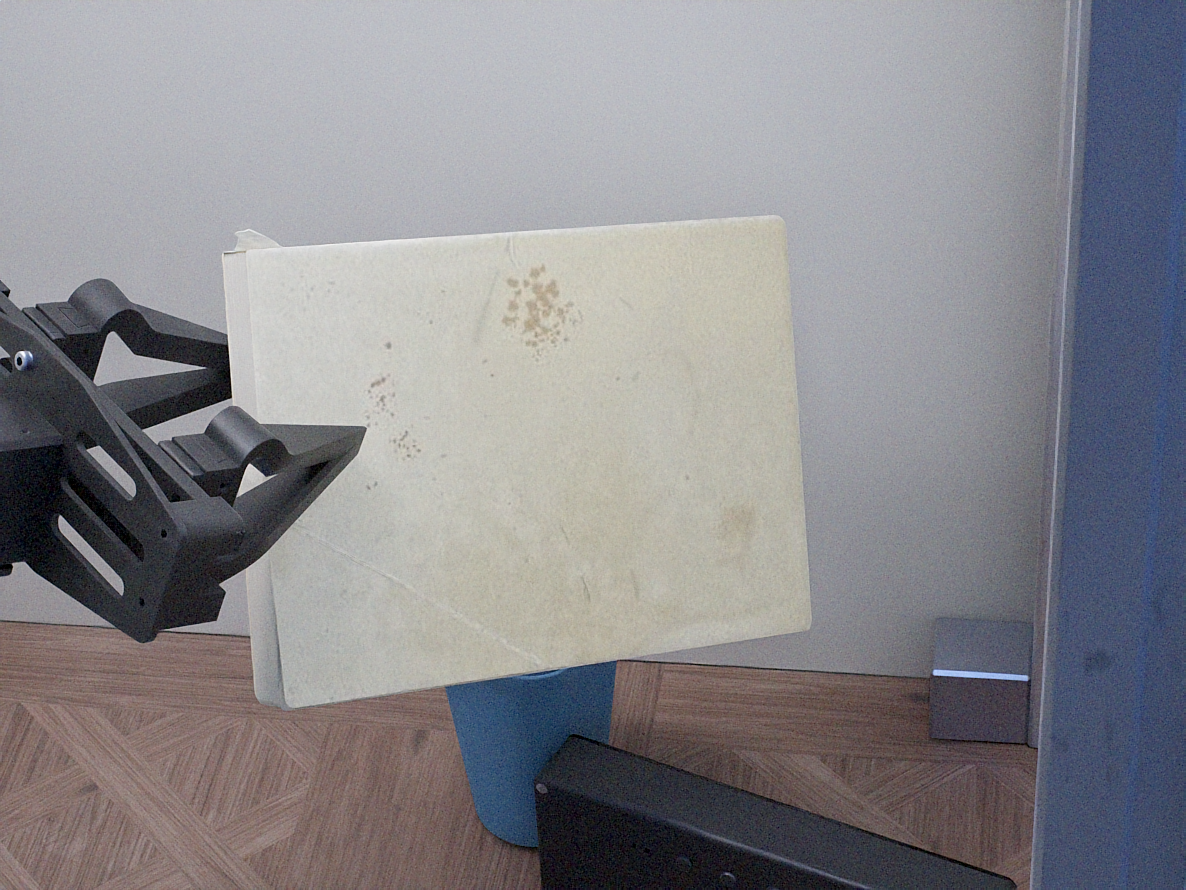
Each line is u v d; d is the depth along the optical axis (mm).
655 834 1125
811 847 1104
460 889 1202
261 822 1237
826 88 1135
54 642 1334
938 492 1235
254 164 1190
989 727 1252
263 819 1239
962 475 1228
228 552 918
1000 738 1255
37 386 945
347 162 1183
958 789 1236
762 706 1282
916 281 1178
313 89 1166
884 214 1163
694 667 1304
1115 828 491
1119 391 442
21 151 1202
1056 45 1111
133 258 1224
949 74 1124
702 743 1265
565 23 1135
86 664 1321
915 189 1154
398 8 1141
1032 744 1252
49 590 1332
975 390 1203
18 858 1226
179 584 912
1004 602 1262
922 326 1190
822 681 1293
